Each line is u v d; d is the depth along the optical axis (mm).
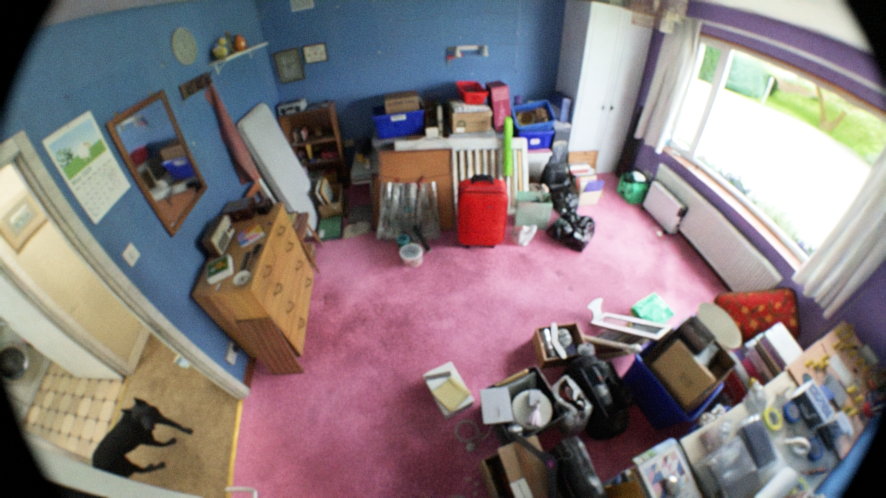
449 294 2501
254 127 2260
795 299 1551
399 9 2663
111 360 1596
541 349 1937
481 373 1990
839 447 632
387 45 2911
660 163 3101
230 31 1891
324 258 2838
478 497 1402
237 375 1759
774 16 1176
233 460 1460
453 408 1691
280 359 1862
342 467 1521
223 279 1515
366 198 3555
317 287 2575
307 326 2277
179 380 1827
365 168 3241
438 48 3026
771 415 900
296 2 2381
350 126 3481
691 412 1360
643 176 3226
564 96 3252
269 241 1769
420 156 3080
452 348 2139
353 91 3195
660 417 1490
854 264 1039
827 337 1079
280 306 1822
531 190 3463
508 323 2277
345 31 2717
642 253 2766
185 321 1361
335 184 3678
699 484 791
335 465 1526
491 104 3151
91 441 1267
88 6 521
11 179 822
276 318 1734
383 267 2740
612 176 3859
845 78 900
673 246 2823
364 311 2389
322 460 1542
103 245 858
